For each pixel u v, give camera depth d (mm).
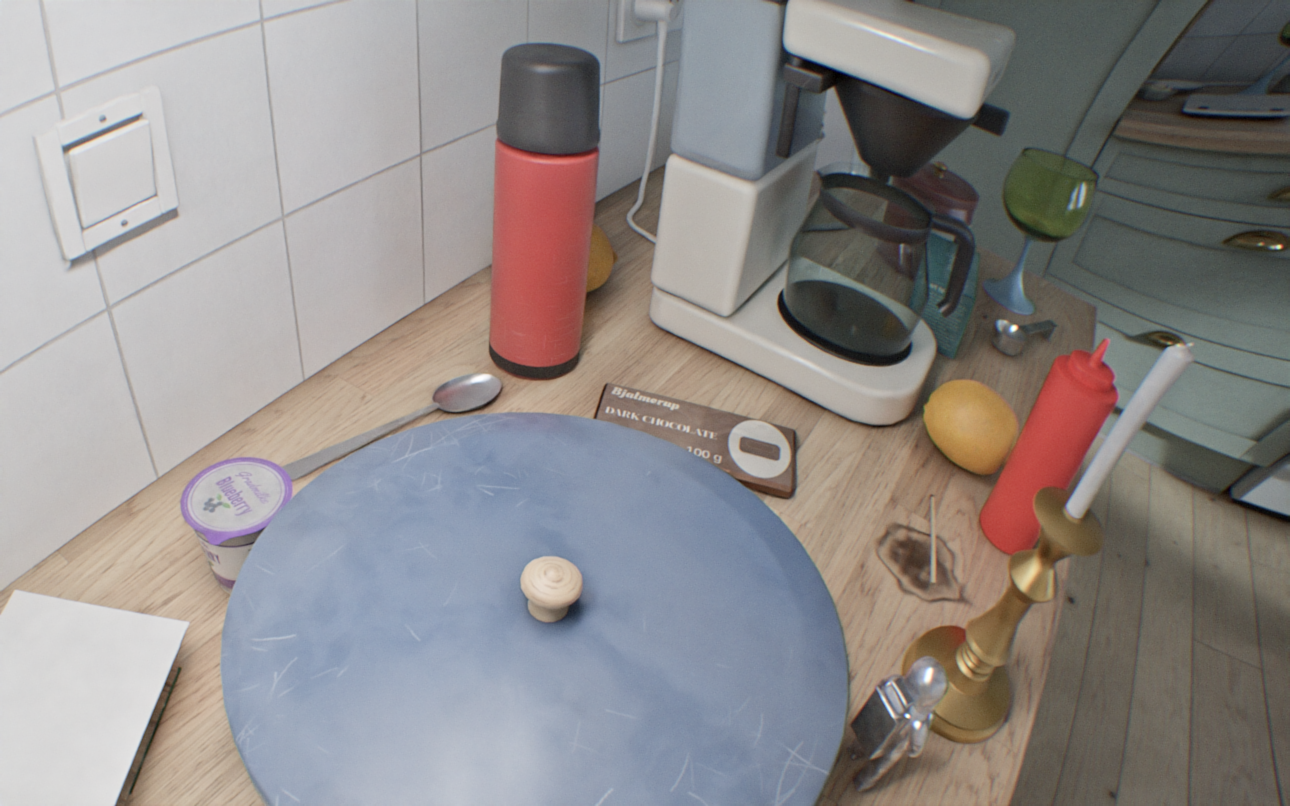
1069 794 1240
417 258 721
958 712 431
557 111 514
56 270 460
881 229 555
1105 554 1657
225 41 461
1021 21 1532
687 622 388
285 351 653
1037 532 511
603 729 351
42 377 490
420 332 732
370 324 717
